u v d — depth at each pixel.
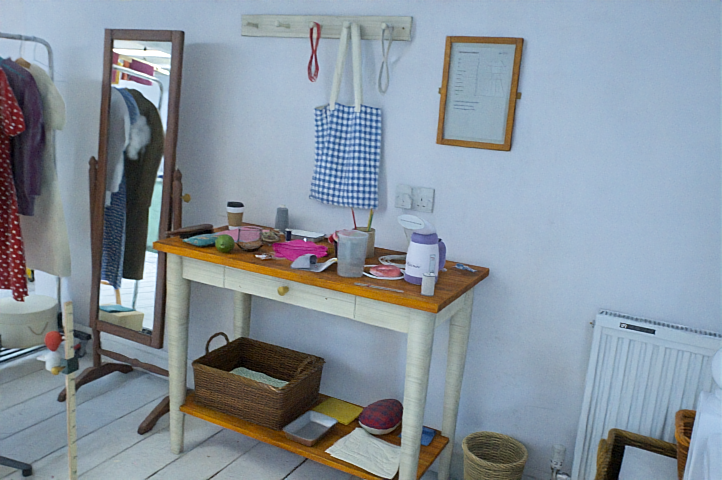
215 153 2.675
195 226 2.320
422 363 1.845
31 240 2.950
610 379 1.983
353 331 2.501
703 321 1.922
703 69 1.817
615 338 1.957
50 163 2.836
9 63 2.694
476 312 2.252
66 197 3.146
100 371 2.884
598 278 2.042
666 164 1.900
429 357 1.874
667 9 1.835
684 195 1.891
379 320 1.902
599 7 1.915
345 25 2.212
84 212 3.104
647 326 1.900
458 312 2.170
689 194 1.884
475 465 2.077
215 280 2.173
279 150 2.525
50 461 2.303
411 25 2.185
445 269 2.059
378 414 2.253
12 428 2.498
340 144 2.348
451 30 2.133
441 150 2.216
